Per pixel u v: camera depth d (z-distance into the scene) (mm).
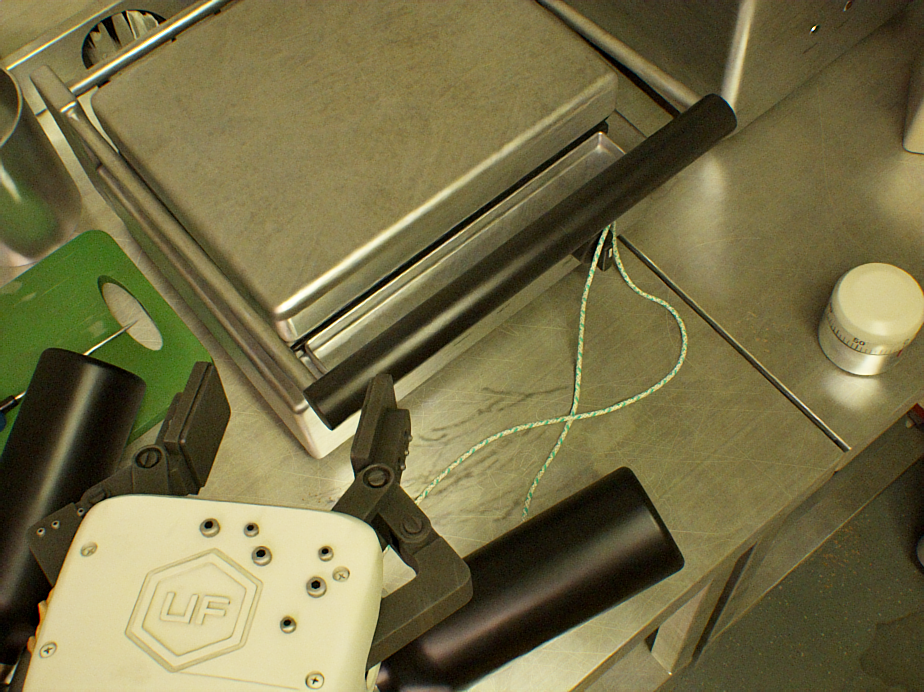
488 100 763
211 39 801
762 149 942
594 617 730
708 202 923
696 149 718
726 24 820
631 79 982
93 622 363
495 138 749
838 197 918
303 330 730
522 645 720
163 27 835
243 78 784
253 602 364
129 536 383
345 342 769
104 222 952
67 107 797
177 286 866
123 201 835
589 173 816
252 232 729
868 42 983
